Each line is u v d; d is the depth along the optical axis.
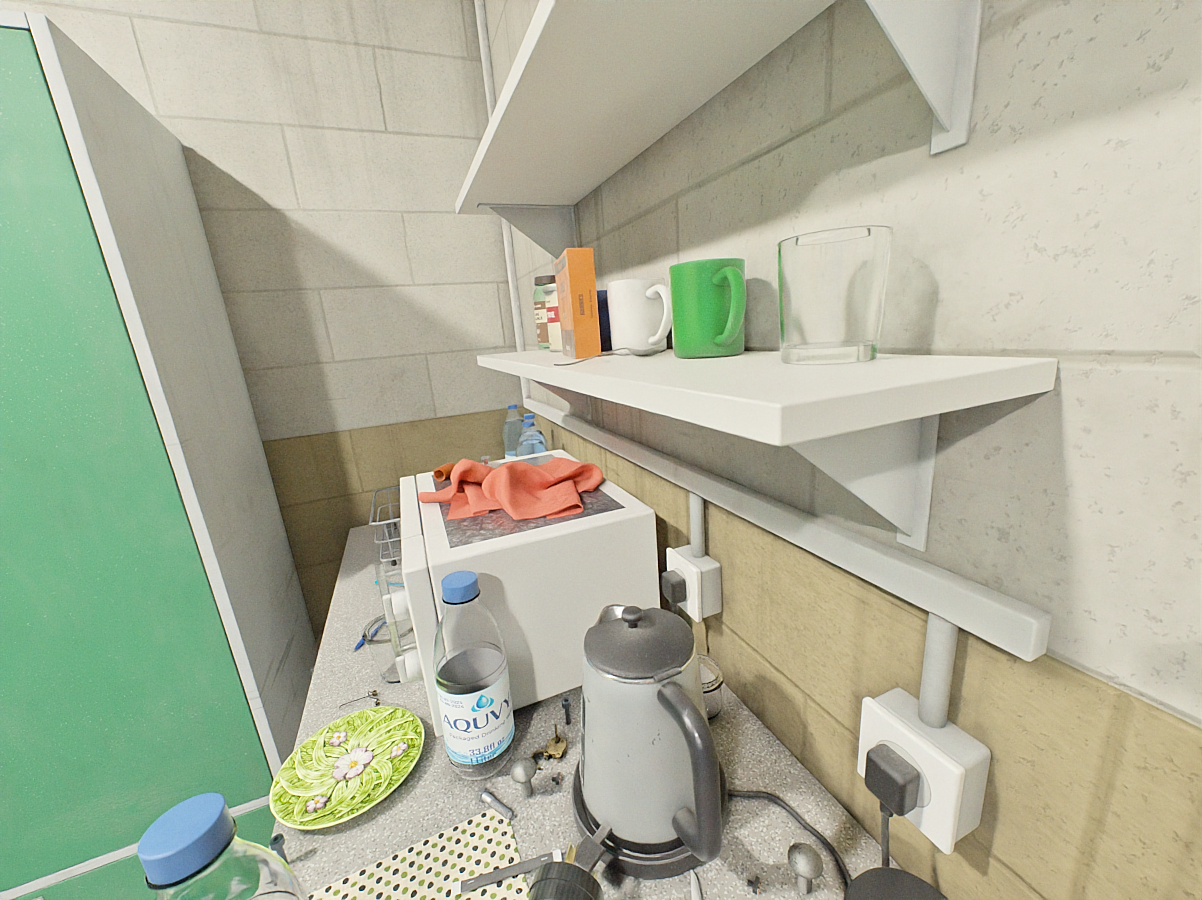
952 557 0.378
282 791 0.591
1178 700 0.273
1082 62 0.265
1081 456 0.294
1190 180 0.237
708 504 0.693
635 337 0.631
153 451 0.868
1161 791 0.286
